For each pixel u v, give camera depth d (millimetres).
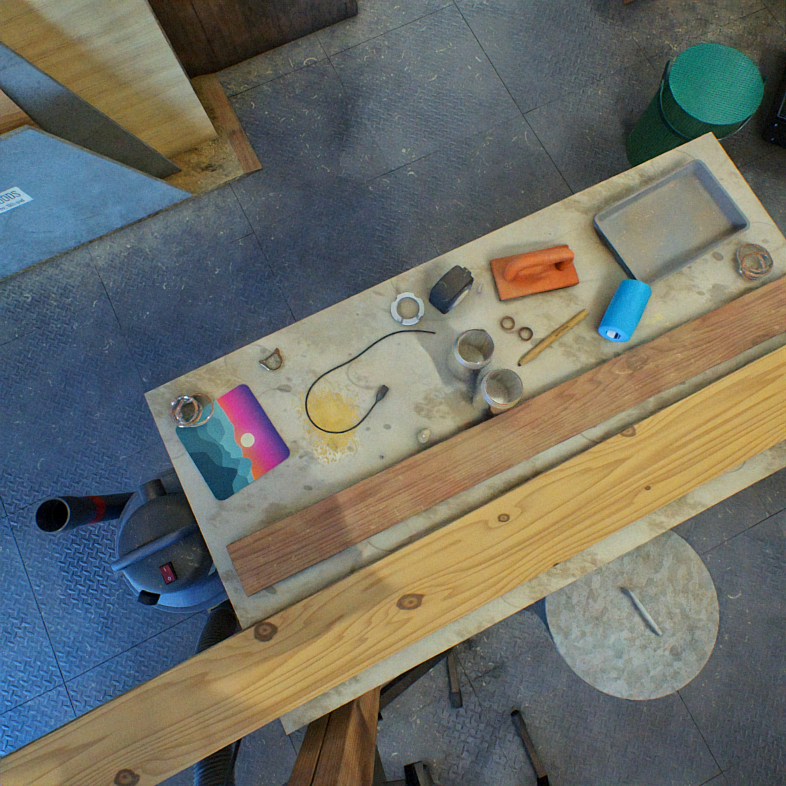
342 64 1929
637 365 813
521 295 839
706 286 859
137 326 1731
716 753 1502
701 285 859
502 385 818
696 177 888
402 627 738
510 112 1896
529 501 772
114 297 1750
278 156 1854
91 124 1481
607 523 767
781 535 1620
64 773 699
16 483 1631
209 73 1906
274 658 728
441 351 834
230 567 769
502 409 719
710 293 856
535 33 1961
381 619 739
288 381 823
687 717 1520
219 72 1918
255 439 802
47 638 1546
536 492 775
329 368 827
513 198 1830
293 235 1797
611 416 797
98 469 1641
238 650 730
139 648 1543
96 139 1536
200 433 803
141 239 1790
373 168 1848
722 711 1524
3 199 1447
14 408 1676
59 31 1291
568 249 790
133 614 1561
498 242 870
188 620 1559
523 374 828
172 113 1665
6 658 1535
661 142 1677
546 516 768
